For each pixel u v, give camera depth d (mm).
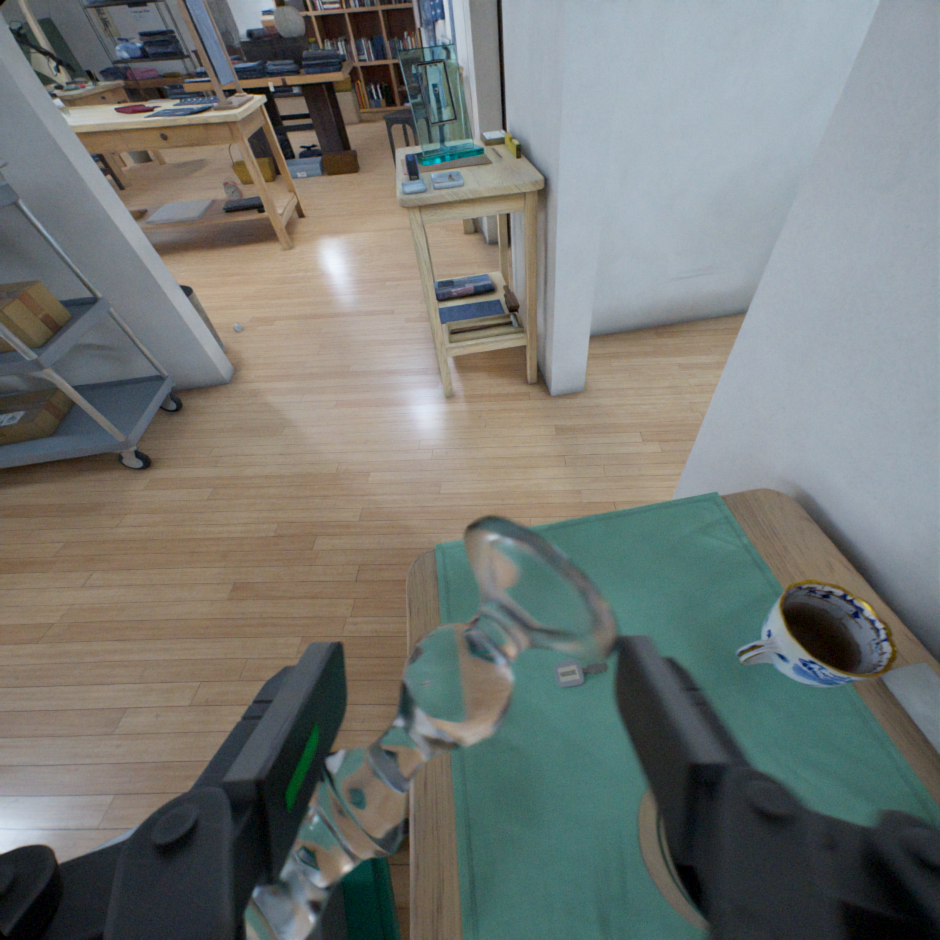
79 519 1546
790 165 1717
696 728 77
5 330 1239
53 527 1529
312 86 4455
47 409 1653
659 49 1391
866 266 396
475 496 1489
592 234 1363
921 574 395
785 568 440
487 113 2535
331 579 1306
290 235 3503
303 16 7090
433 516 1443
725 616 410
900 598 419
